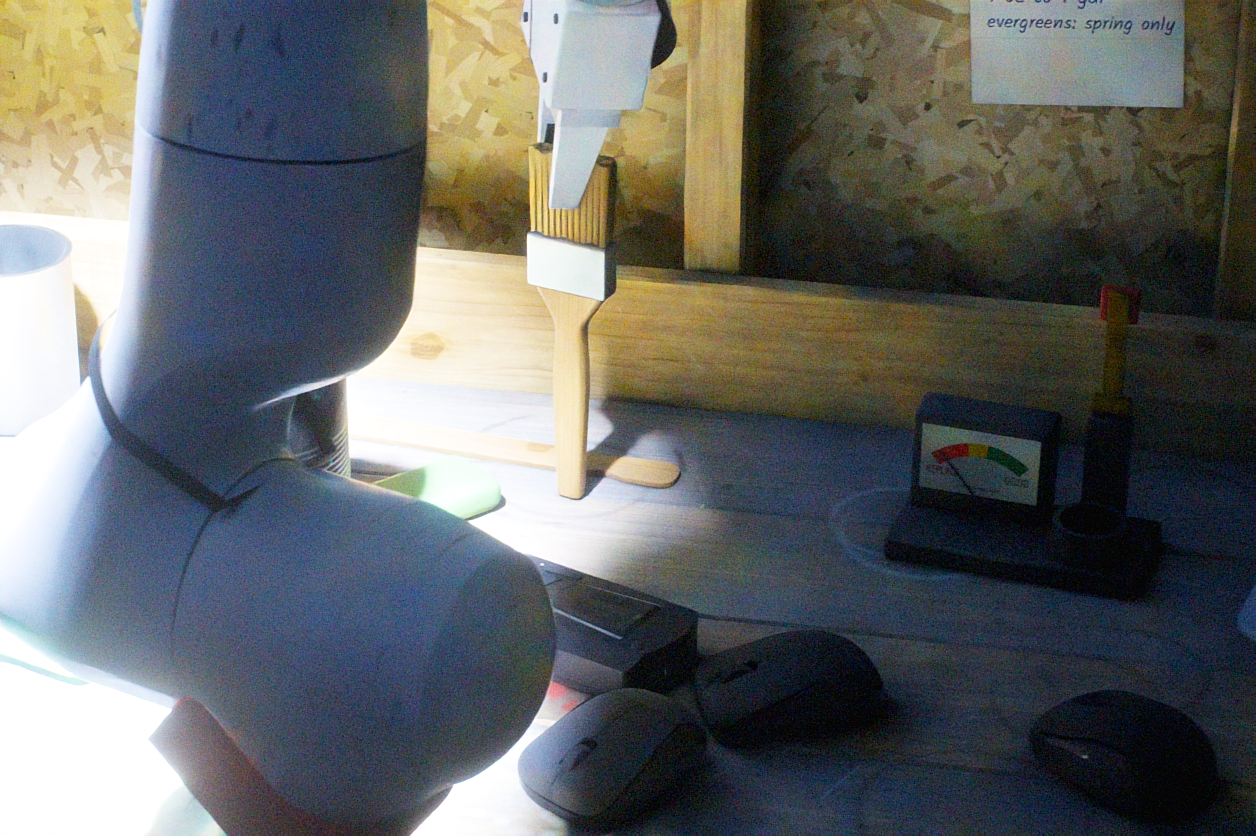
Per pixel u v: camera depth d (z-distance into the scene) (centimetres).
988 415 194.9
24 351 204.8
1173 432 206.7
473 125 215.3
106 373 129.0
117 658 131.4
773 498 201.6
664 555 195.4
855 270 215.0
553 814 171.9
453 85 214.2
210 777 131.5
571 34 181.0
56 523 131.0
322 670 126.2
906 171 211.2
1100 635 188.0
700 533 197.7
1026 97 207.3
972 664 185.1
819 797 173.5
